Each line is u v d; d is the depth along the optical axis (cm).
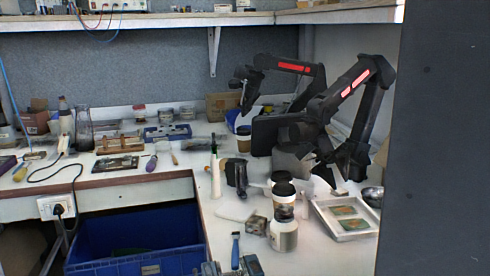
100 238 183.8
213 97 210.4
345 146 96.2
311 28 208.7
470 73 31.1
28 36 184.1
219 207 102.6
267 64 133.7
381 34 145.3
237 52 212.7
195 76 211.2
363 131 112.6
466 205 34.5
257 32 211.7
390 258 40.5
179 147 157.3
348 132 171.2
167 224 190.5
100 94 201.6
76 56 192.5
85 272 146.9
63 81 194.9
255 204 106.0
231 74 216.0
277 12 168.9
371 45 153.1
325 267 77.9
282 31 215.2
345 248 84.3
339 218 96.4
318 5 129.0
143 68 202.7
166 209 187.5
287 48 219.3
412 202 37.2
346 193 107.8
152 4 193.3
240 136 140.9
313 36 210.6
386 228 39.7
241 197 108.3
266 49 216.3
